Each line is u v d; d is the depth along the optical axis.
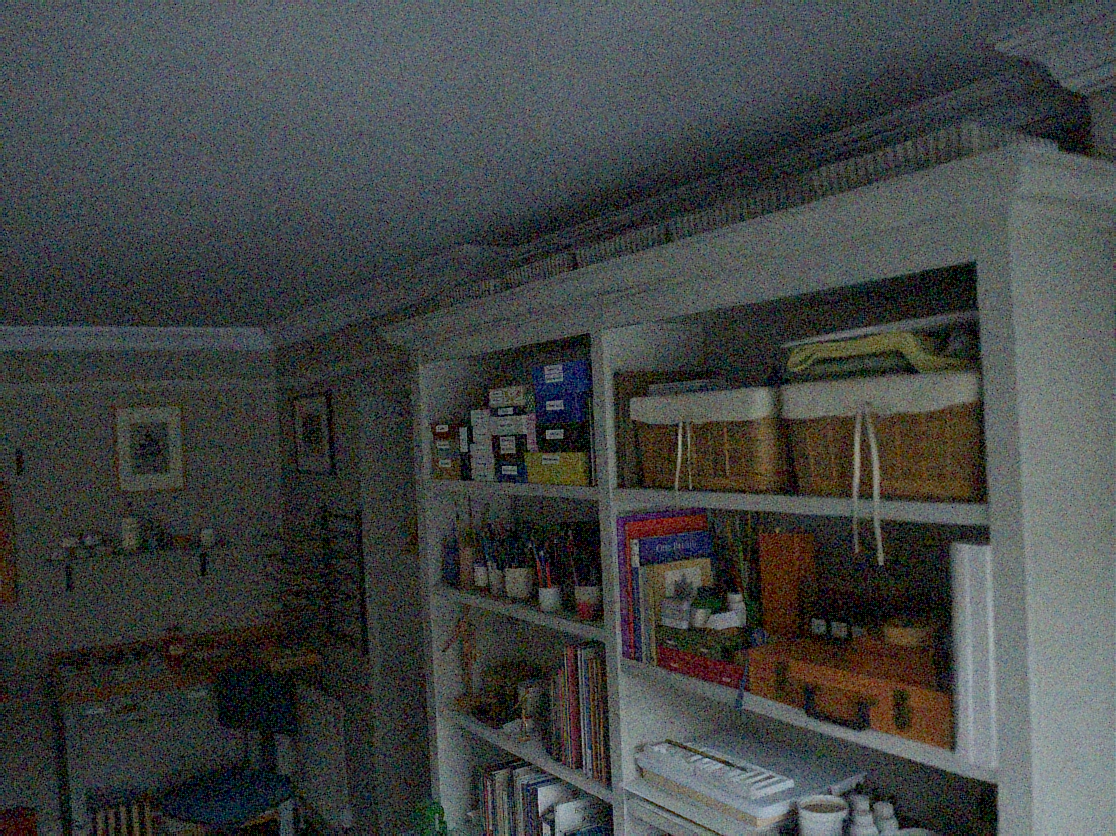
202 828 4.075
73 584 4.366
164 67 1.401
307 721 4.372
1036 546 1.263
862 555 1.696
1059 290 1.311
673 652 1.901
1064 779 1.288
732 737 2.105
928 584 1.738
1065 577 1.298
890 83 1.624
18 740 4.220
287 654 4.309
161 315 4.104
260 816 4.220
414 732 3.916
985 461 1.345
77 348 4.395
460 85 1.551
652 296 1.895
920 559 1.751
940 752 1.376
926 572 1.741
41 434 4.316
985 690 1.295
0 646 4.197
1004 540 1.275
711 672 1.807
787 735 2.049
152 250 2.726
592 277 1.960
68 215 2.257
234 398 4.779
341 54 1.396
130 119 1.617
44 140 1.696
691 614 1.870
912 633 1.449
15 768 4.208
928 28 1.390
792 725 2.036
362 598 3.923
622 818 2.042
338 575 4.006
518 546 2.534
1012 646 1.269
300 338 4.481
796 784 1.810
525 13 1.289
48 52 1.316
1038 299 1.283
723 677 1.774
